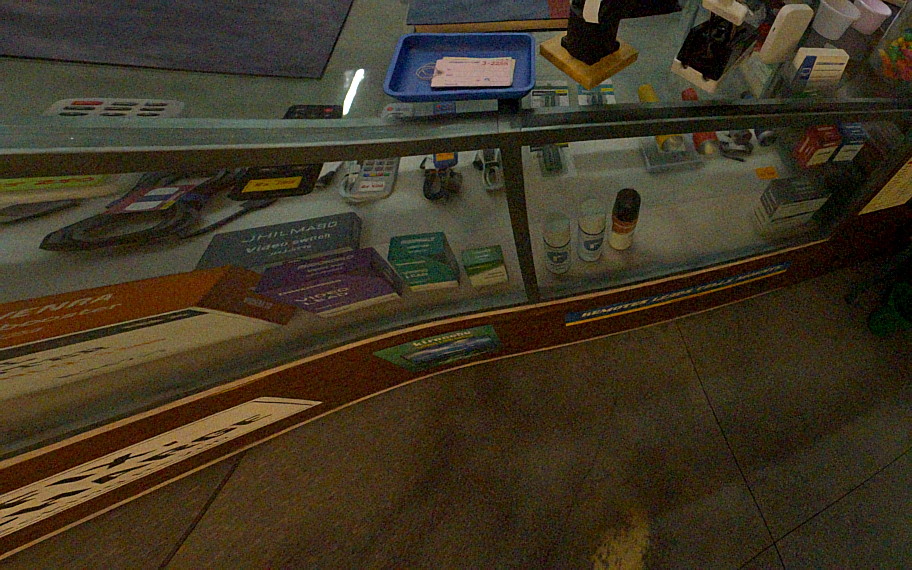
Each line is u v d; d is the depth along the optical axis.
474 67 0.395
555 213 0.684
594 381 0.994
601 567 0.731
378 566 0.656
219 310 0.457
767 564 0.842
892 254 1.785
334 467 0.696
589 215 0.713
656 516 0.827
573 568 0.717
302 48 0.324
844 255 1.377
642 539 0.785
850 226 1.146
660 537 0.801
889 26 0.973
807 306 1.449
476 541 0.694
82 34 0.283
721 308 1.314
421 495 0.703
